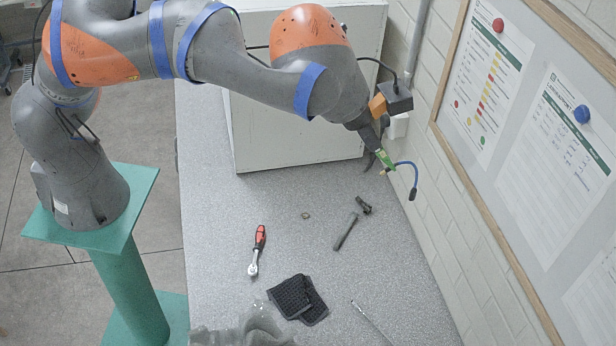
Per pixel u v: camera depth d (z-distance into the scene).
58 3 0.706
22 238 2.317
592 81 0.622
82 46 0.691
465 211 1.068
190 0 0.724
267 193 1.453
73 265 2.234
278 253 1.304
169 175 2.694
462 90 0.986
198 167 1.513
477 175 0.975
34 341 1.936
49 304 2.073
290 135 1.428
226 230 1.347
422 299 1.226
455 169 1.054
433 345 1.135
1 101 3.099
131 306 1.674
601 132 0.619
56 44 0.689
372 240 1.352
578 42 0.629
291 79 0.685
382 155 0.888
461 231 1.098
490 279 0.991
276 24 0.728
